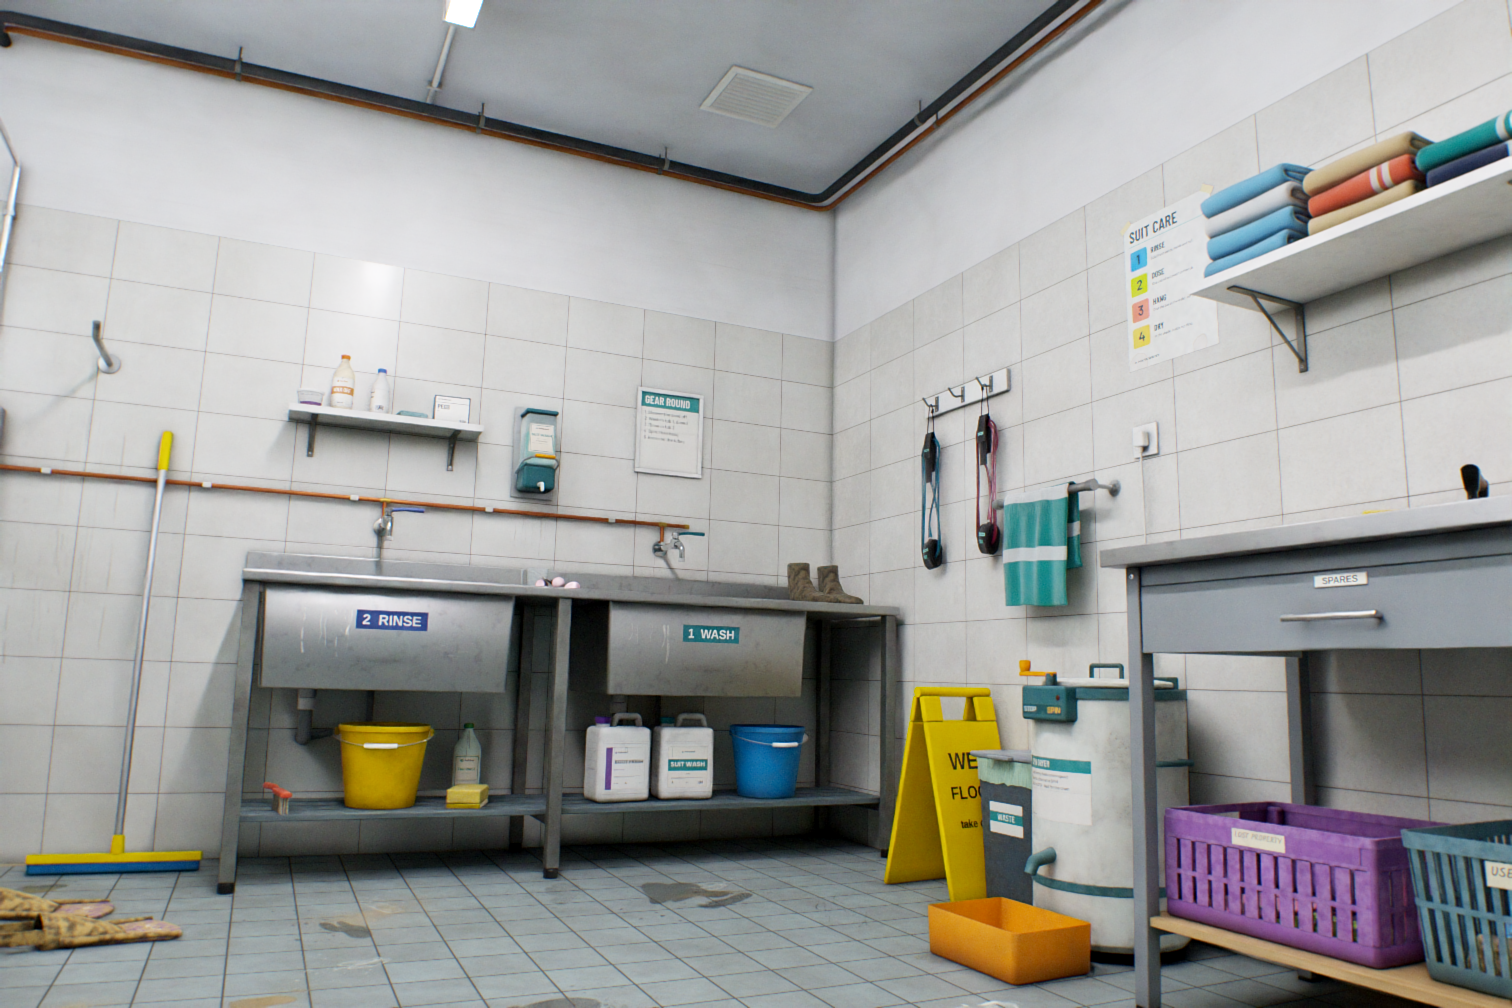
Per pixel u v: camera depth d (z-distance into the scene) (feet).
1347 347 7.346
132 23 10.576
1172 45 9.127
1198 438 8.510
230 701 10.627
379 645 9.729
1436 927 5.402
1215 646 6.116
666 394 13.204
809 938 8.004
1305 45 7.858
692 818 12.596
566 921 8.337
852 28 10.534
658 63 11.241
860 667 12.985
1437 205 6.032
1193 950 7.785
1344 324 7.382
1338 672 7.184
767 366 13.905
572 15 10.419
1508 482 6.258
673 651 10.974
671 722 11.364
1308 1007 6.395
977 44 10.740
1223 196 7.458
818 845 12.398
